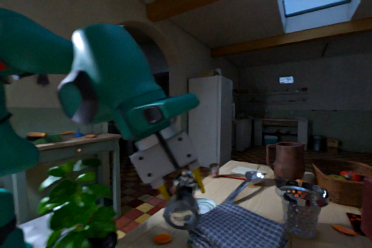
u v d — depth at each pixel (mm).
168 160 263
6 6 1283
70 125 1673
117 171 1724
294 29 3221
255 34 3341
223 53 3970
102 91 251
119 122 247
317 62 4856
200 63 3731
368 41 3661
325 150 4771
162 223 502
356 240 439
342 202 600
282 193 452
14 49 346
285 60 5072
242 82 5955
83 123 298
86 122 295
